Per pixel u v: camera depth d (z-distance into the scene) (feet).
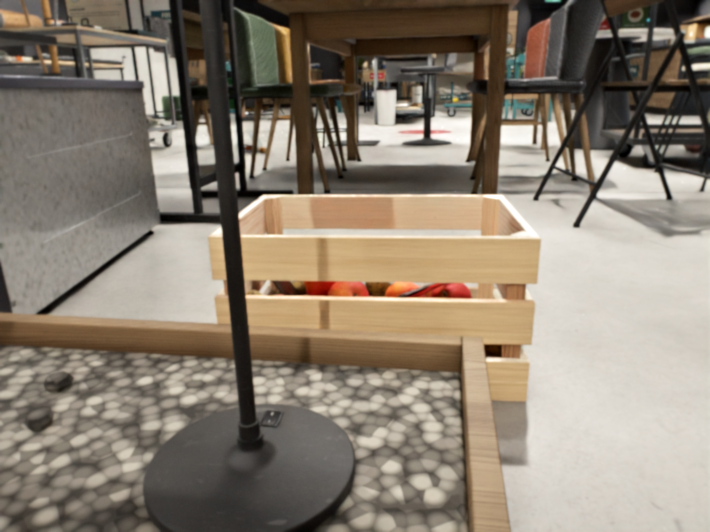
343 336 2.157
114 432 1.769
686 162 10.301
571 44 6.846
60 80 3.915
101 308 3.875
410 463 1.596
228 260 1.346
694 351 3.090
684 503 1.978
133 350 2.317
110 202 4.767
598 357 3.044
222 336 2.225
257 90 7.663
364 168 10.352
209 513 1.351
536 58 10.066
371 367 2.149
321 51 45.189
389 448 1.664
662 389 2.714
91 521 1.403
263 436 1.627
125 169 5.077
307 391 1.986
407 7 6.733
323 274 2.524
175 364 2.202
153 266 4.785
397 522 1.380
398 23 6.862
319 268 2.517
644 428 2.411
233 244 1.333
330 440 1.624
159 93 32.610
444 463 1.593
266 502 1.380
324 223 3.468
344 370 2.129
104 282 4.406
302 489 1.424
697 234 5.447
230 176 1.285
